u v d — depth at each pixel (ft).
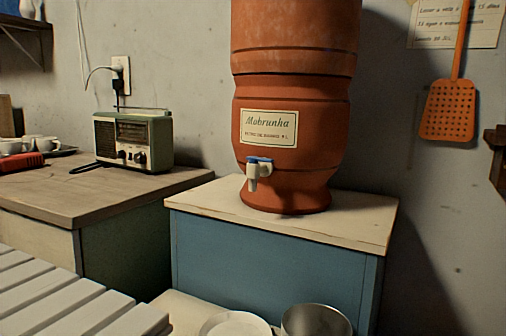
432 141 2.235
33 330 1.001
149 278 2.525
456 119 2.102
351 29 1.748
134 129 2.781
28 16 3.680
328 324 1.702
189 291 2.256
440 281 2.375
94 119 3.052
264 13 1.674
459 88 2.108
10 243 2.258
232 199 2.217
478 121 2.093
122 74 3.427
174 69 3.136
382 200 2.279
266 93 1.781
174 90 3.182
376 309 2.108
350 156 2.514
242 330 1.912
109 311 1.084
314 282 1.794
